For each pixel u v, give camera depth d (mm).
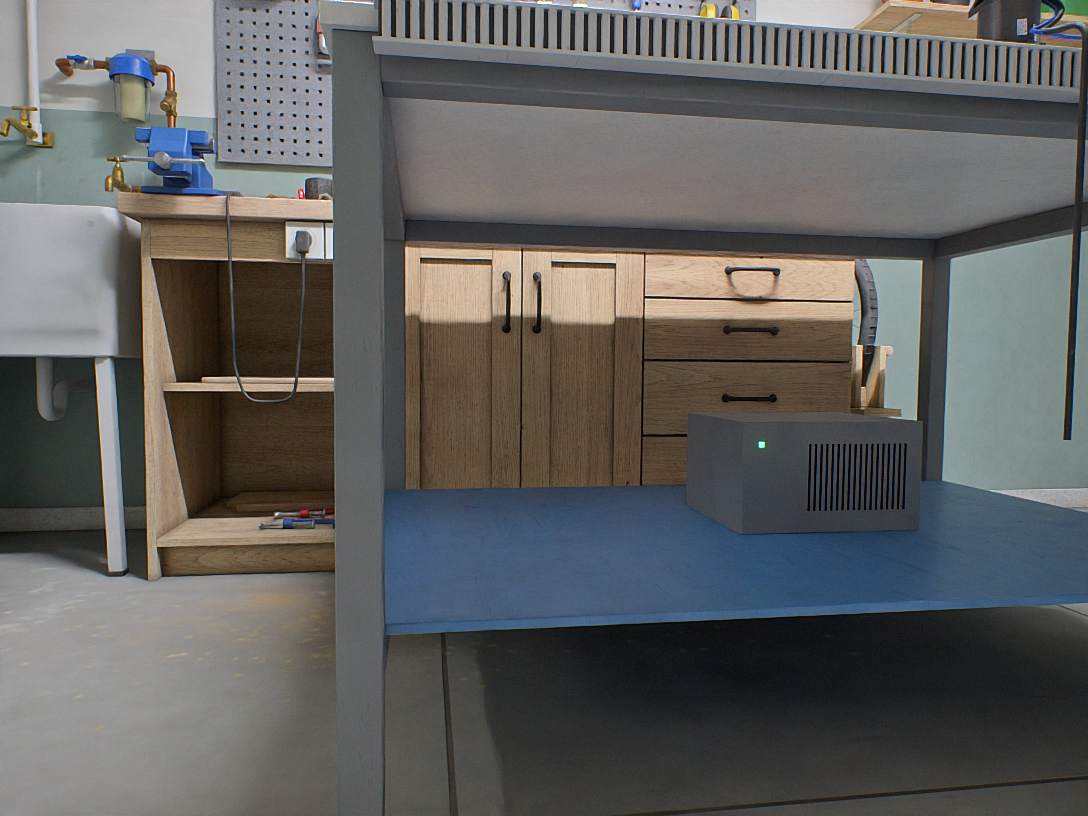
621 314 1839
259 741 997
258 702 1112
